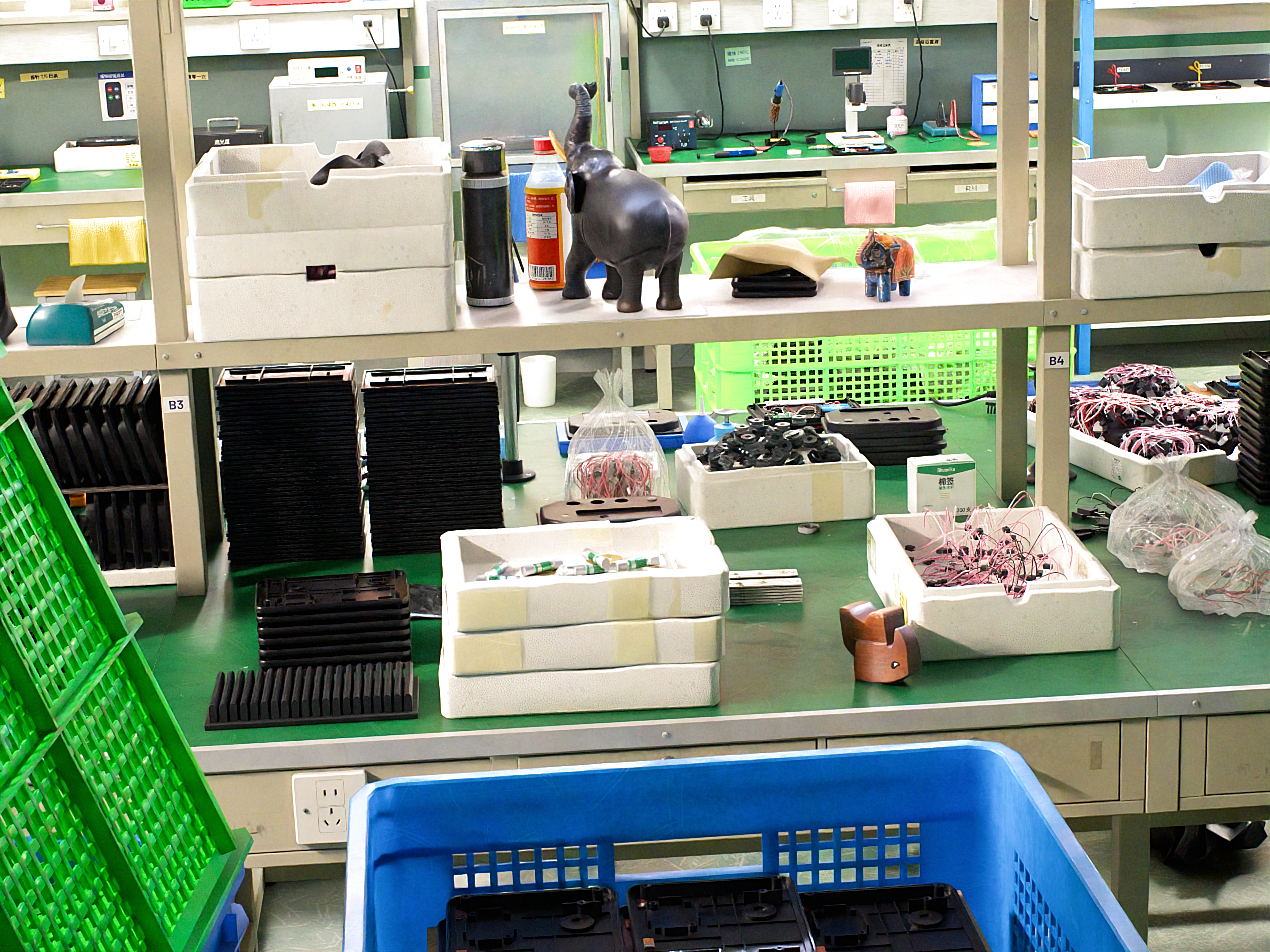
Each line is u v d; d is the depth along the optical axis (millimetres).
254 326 3346
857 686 3009
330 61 7323
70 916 1626
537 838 1807
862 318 3408
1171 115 8048
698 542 3052
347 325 3354
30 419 3447
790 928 1709
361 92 7339
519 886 1815
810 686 3014
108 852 1425
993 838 1829
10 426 1532
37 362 3342
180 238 3357
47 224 7183
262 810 2904
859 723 2925
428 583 3466
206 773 2888
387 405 3546
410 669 3035
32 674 1433
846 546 3566
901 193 7388
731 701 2974
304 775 2889
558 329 3382
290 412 3551
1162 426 3890
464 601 2900
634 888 1770
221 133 7501
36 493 1541
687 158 7424
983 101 7665
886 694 2979
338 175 3315
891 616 2993
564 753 2917
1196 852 4242
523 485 3944
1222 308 3441
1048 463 3490
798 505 3676
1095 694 2951
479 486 3586
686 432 4057
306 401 3550
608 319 3394
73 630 1512
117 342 3370
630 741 2911
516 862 1810
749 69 7898
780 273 3589
